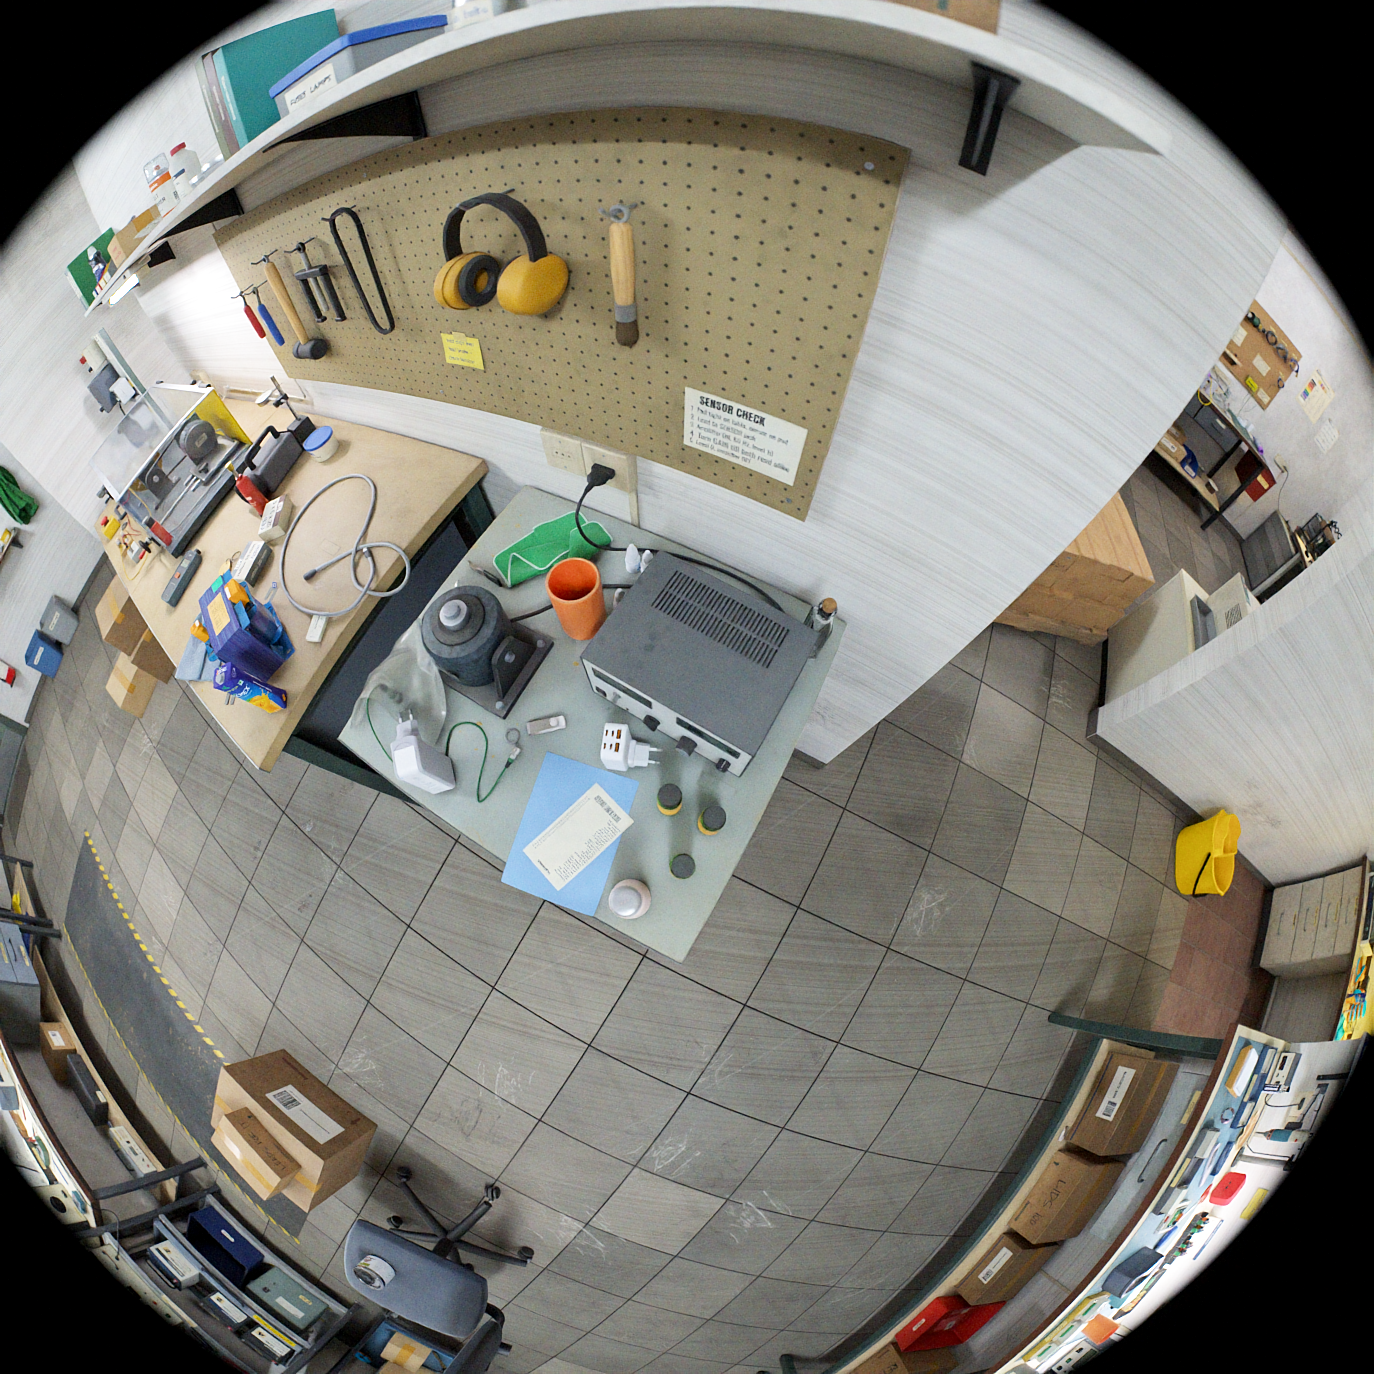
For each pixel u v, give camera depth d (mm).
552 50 161
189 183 204
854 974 1324
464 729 784
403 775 628
